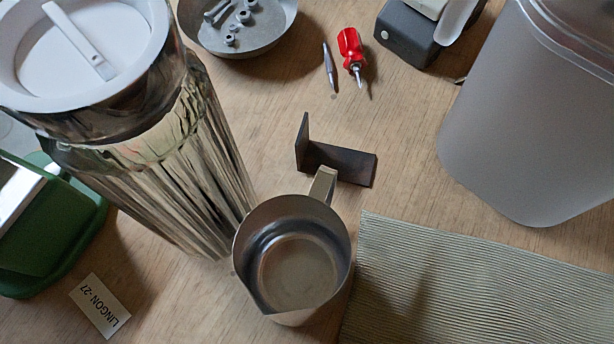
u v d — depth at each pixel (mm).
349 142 438
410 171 421
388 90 467
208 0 515
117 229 400
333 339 352
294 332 355
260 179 421
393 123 447
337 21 516
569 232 390
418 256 380
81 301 369
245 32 492
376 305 361
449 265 376
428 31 443
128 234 397
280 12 506
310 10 525
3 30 171
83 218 381
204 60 492
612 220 394
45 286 369
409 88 468
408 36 453
